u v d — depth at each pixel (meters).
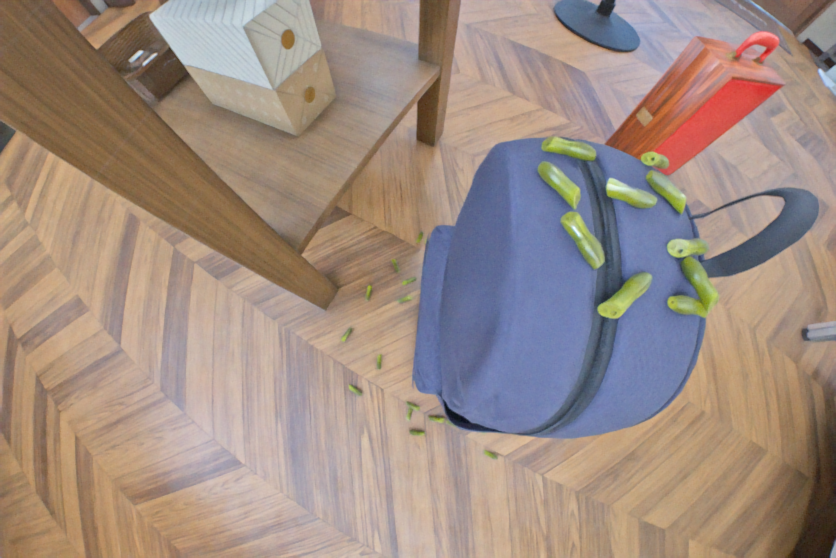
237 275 0.573
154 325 0.545
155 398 0.505
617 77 0.740
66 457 0.458
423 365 0.347
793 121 0.757
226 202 0.205
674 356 0.122
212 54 0.287
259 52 0.259
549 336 0.127
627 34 0.787
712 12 0.979
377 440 0.491
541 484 0.465
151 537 0.425
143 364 0.523
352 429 0.496
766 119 0.740
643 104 0.459
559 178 0.128
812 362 0.496
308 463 0.480
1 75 0.050
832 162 0.708
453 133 0.661
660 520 0.431
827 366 0.489
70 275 0.580
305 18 0.278
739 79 0.285
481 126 0.668
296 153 0.389
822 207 0.636
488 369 0.147
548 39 0.782
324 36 0.467
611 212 0.130
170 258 0.586
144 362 0.524
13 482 0.424
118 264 0.585
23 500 0.414
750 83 0.295
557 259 0.127
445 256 0.369
